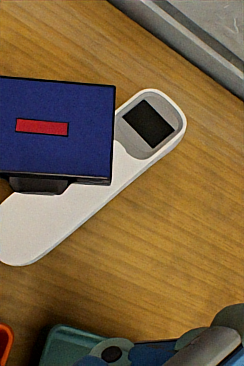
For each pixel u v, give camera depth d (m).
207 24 0.316
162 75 0.334
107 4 0.317
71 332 0.254
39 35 0.288
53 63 0.290
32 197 0.249
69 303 0.275
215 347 0.077
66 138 0.253
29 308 0.263
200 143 0.344
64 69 0.293
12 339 0.234
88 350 0.273
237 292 0.344
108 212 0.297
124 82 0.316
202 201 0.338
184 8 0.309
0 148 0.248
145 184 0.314
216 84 0.360
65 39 0.297
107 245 0.293
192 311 0.321
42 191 0.246
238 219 0.354
